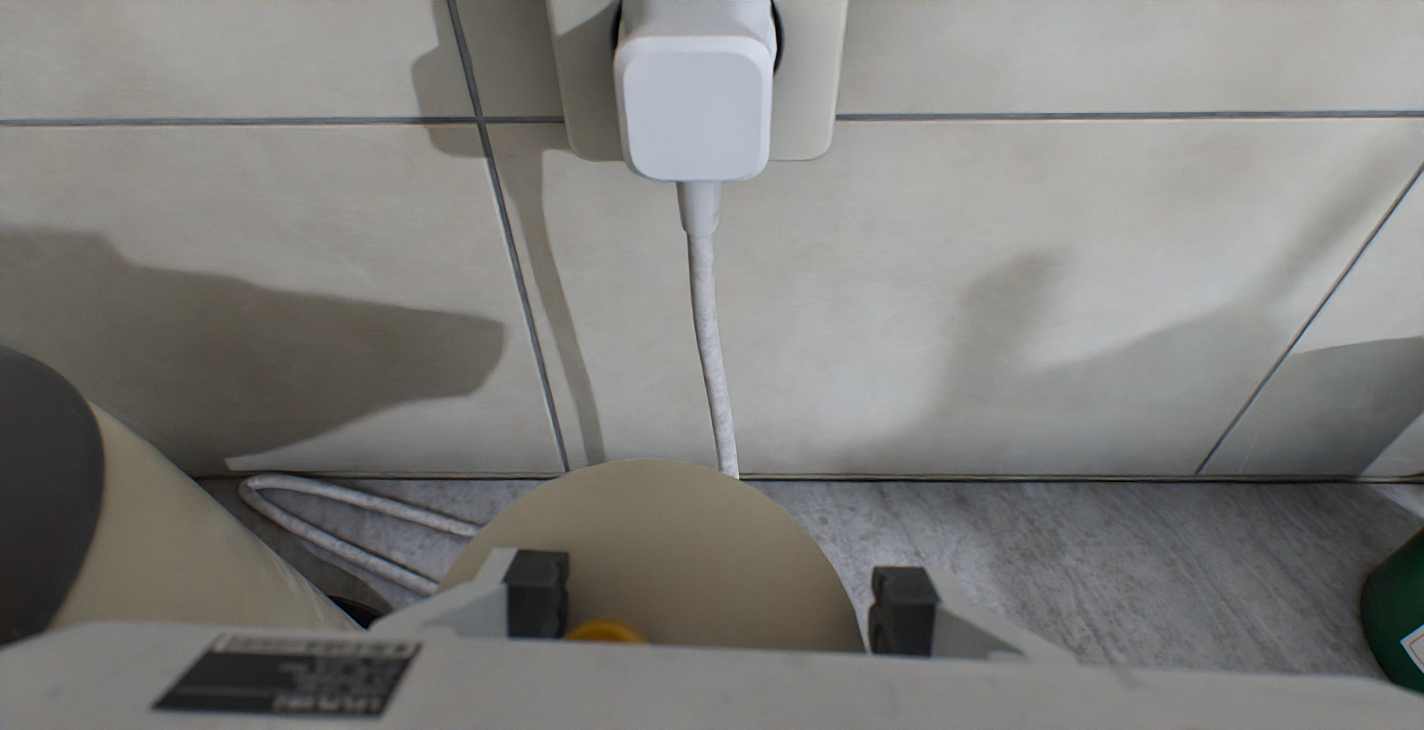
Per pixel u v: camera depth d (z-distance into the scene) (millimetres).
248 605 208
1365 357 344
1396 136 267
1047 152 274
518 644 120
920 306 327
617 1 192
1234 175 279
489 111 266
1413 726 108
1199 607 366
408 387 369
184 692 106
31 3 242
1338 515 394
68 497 163
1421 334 334
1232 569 377
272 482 409
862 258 309
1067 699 111
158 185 290
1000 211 292
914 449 396
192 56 254
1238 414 375
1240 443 389
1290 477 408
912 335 339
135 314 337
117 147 278
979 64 251
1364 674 346
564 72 205
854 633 172
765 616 170
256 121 272
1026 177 281
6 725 99
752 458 404
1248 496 402
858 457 402
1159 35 244
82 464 169
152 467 194
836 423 383
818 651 168
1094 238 300
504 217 299
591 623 151
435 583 374
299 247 309
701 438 393
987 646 143
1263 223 294
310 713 103
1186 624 361
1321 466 401
